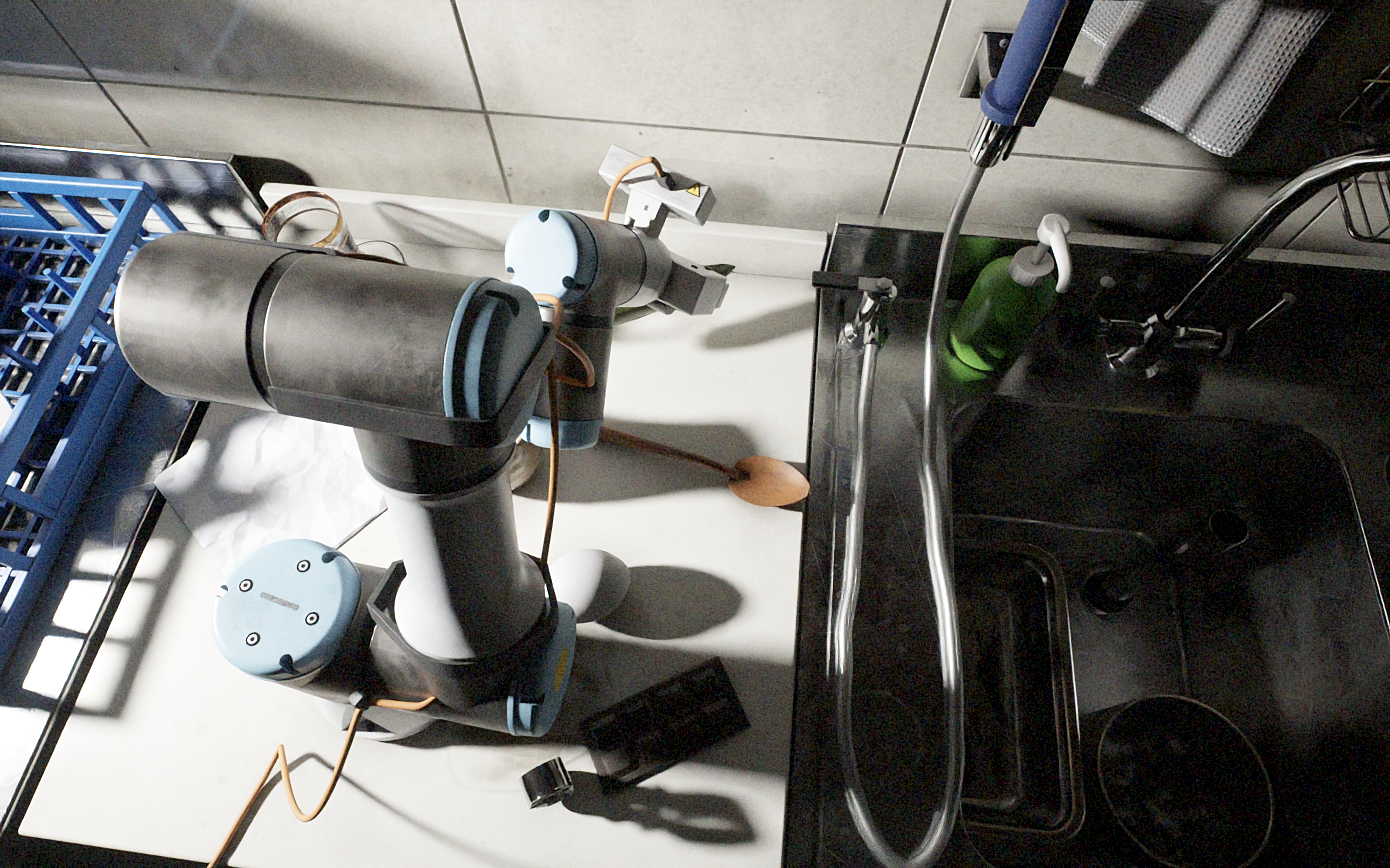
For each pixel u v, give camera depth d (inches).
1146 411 30.10
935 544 27.37
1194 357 31.13
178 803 24.05
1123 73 22.00
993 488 37.27
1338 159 20.98
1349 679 27.56
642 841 23.42
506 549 16.30
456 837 23.53
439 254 33.44
